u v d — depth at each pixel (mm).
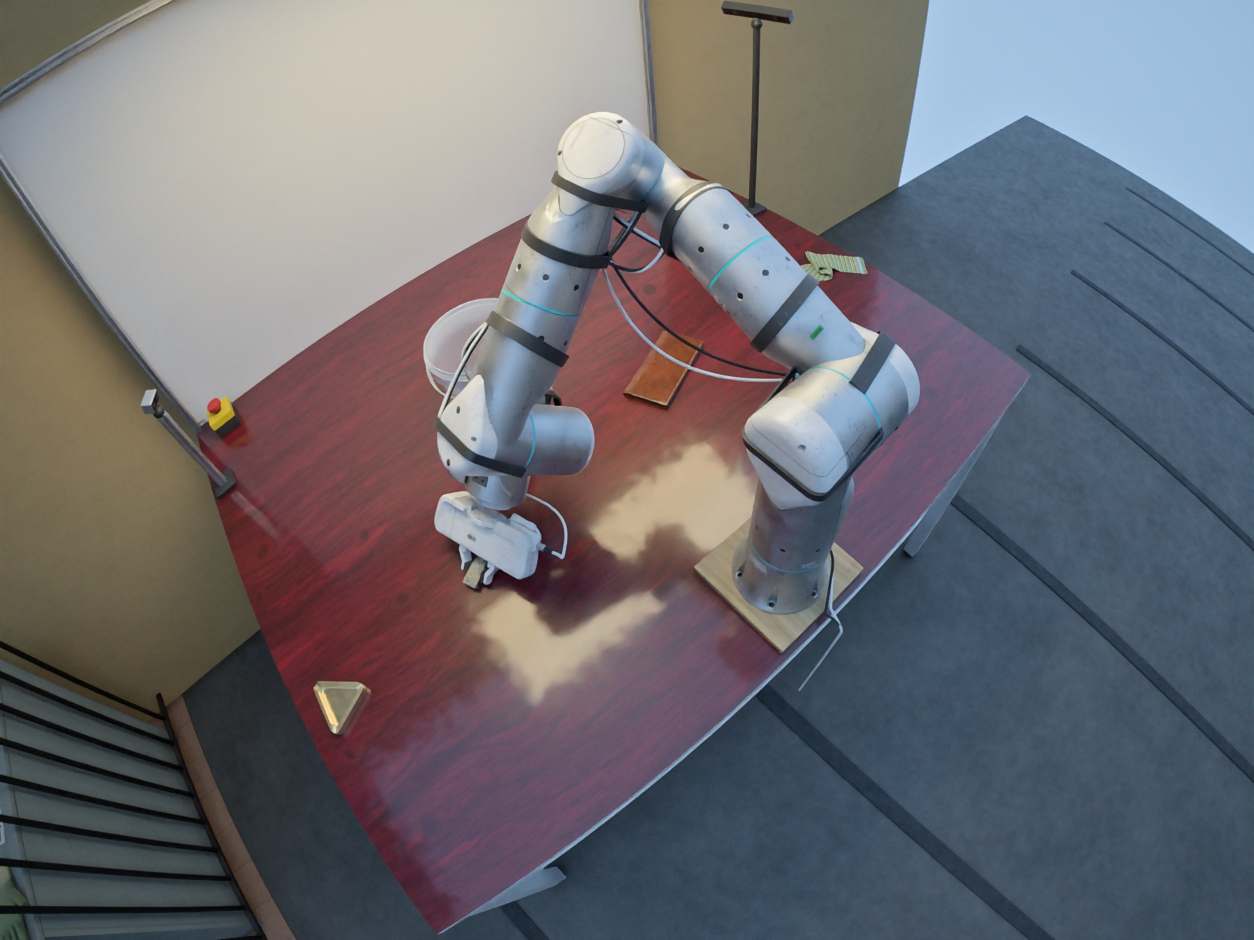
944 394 1152
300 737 1666
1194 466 1965
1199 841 1137
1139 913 1067
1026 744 1484
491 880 712
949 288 2667
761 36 1779
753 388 1191
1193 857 1113
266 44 836
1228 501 1839
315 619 966
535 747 832
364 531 1066
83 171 717
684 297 1359
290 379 1328
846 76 2229
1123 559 1782
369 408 1243
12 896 589
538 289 678
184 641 1641
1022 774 1432
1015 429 2163
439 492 1104
